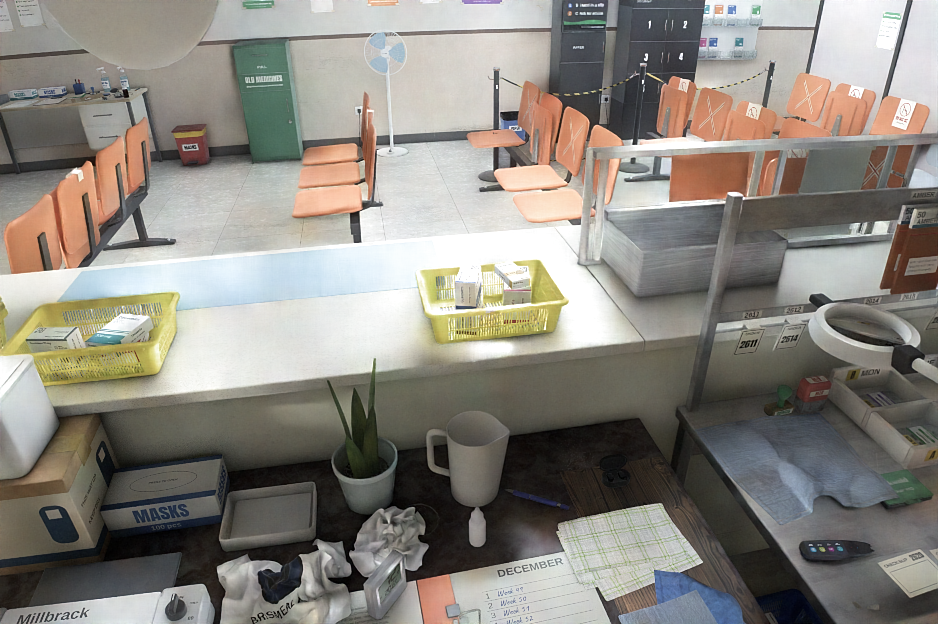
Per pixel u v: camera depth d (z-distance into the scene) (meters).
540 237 1.857
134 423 1.262
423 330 1.399
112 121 5.546
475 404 1.402
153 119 6.135
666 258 1.472
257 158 6.134
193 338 1.378
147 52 0.562
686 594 1.060
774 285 1.573
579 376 1.418
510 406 1.424
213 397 1.221
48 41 5.610
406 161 6.125
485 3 6.189
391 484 1.244
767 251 1.517
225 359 1.303
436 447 1.428
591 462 1.379
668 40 6.327
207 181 5.673
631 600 1.071
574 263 1.697
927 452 1.221
